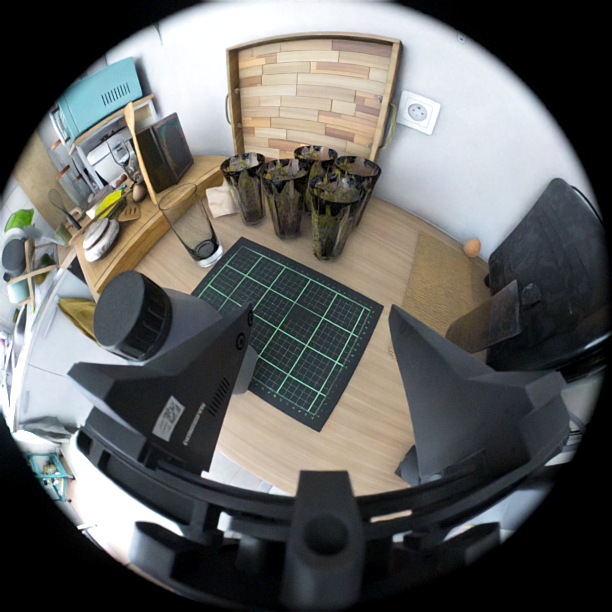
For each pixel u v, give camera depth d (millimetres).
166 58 180
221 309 311
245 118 377
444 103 163
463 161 238
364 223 399
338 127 316
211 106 383
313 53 173
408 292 322
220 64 233
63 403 498
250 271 342
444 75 109
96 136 389
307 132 357
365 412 245
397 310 86
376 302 315
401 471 190
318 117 313
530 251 168
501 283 246
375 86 199
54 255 479
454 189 303
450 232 394
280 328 298
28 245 251
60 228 530
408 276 341
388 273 343
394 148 315
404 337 78
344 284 333
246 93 306
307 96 275
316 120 322
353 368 271
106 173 492
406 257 360
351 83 214
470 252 347
